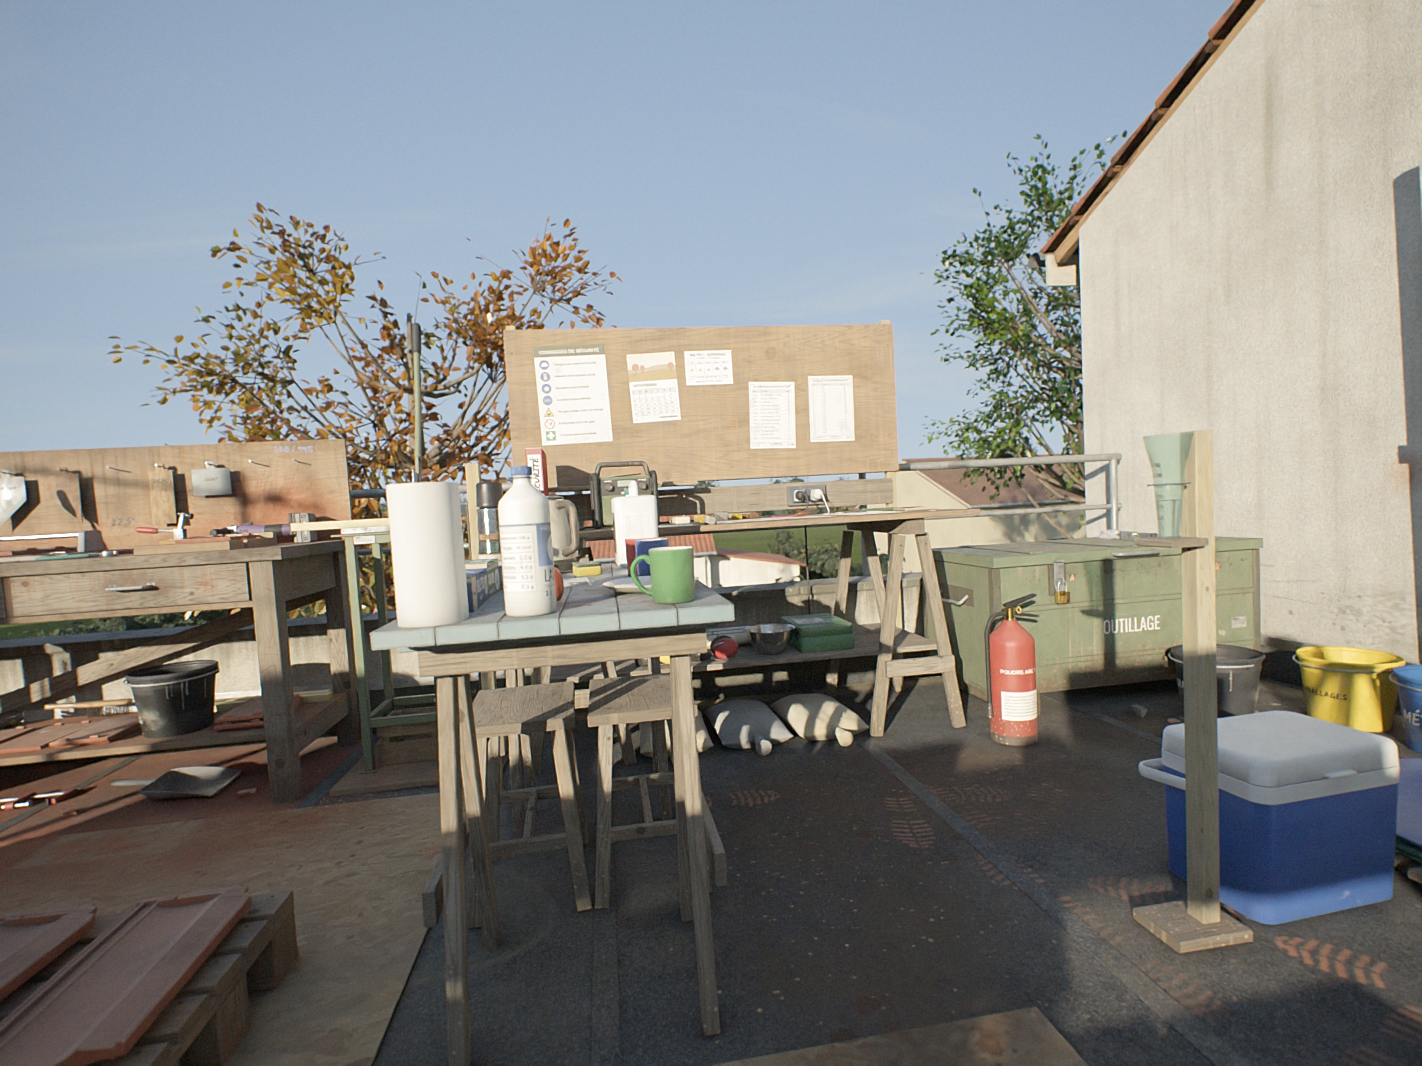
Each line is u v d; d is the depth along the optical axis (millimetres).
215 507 2806
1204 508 1328
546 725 1541
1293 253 2839
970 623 2879
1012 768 2242
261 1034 1232
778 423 3128
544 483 2608
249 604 2252
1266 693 2862
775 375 3117
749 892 1612
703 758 2483
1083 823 1852
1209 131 3181
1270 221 2926
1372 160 2535
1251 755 1402
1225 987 1229
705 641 1306
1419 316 2422
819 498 3103
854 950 1383
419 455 2724
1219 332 3196
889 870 1673
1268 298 2956
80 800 2414
